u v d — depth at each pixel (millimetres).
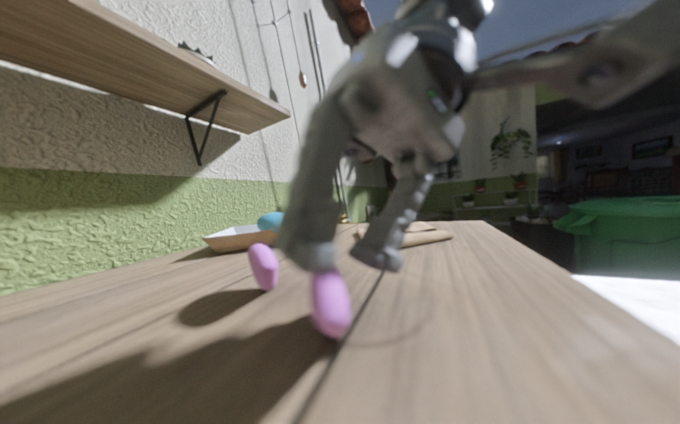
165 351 89
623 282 328
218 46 444
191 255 288
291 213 64
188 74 251
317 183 66
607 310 86
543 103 2005
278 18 656
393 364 70
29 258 213
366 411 55
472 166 2408
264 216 296
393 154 120
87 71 229
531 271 130
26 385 78
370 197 1423
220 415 59
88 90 263
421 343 78
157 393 68
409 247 215
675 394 52
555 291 104
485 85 82
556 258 1304
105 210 266
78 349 97
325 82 935
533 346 71
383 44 61
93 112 265
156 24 341
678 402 50
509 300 101
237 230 387
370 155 128
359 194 1212
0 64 209
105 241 263
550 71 67
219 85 279
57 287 199
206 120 381
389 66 63
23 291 198
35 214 219
